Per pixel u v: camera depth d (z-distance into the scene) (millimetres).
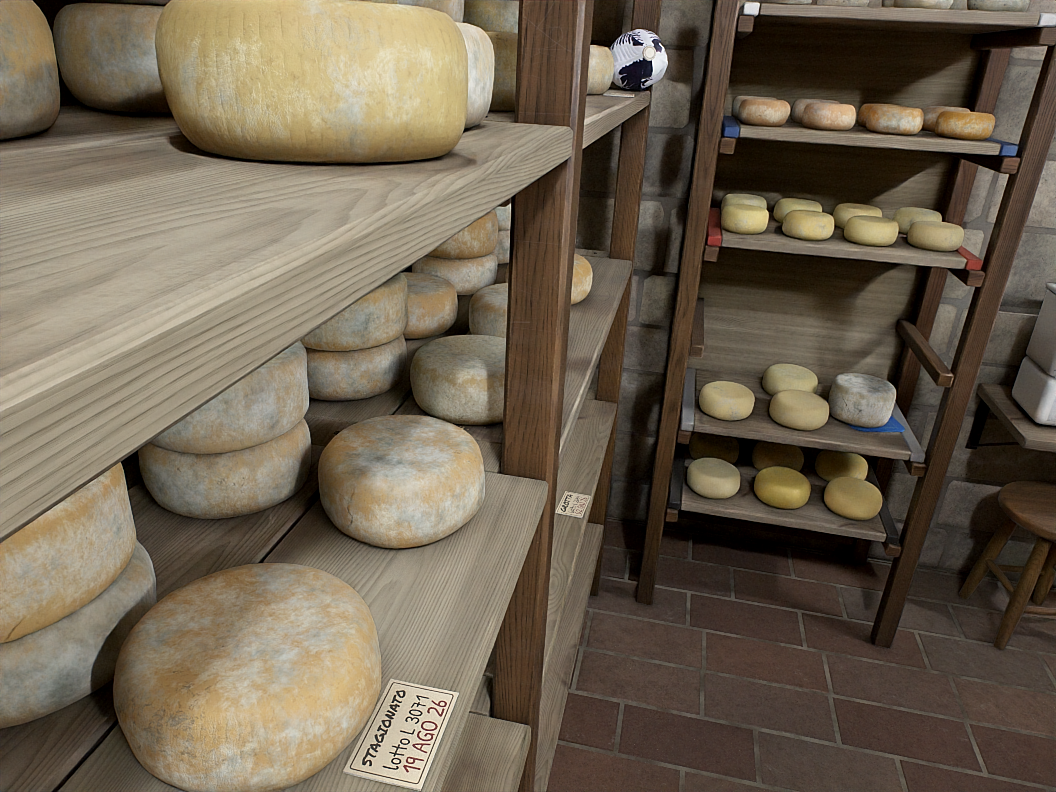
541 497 740
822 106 1502
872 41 1718
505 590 609
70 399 133
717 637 1900
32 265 181
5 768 439
